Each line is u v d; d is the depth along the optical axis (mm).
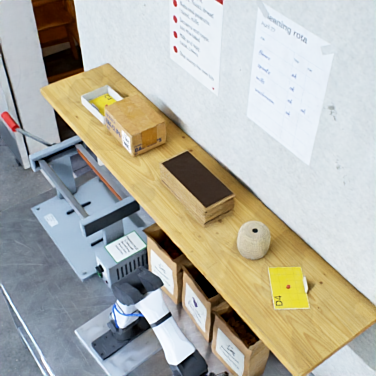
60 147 2007
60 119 3927
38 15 3808
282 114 1233
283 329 1204
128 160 1560
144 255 1891
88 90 1780
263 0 1127
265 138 1328
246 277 1295
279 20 1112
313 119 1155
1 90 3150
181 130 1651
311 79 1109
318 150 1186
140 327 1780
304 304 1245
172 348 1378
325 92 1093
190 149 1595
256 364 1606
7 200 3394
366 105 1020
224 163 1541
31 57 3110
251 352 1521
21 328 2552
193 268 1716
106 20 1770
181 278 1775
